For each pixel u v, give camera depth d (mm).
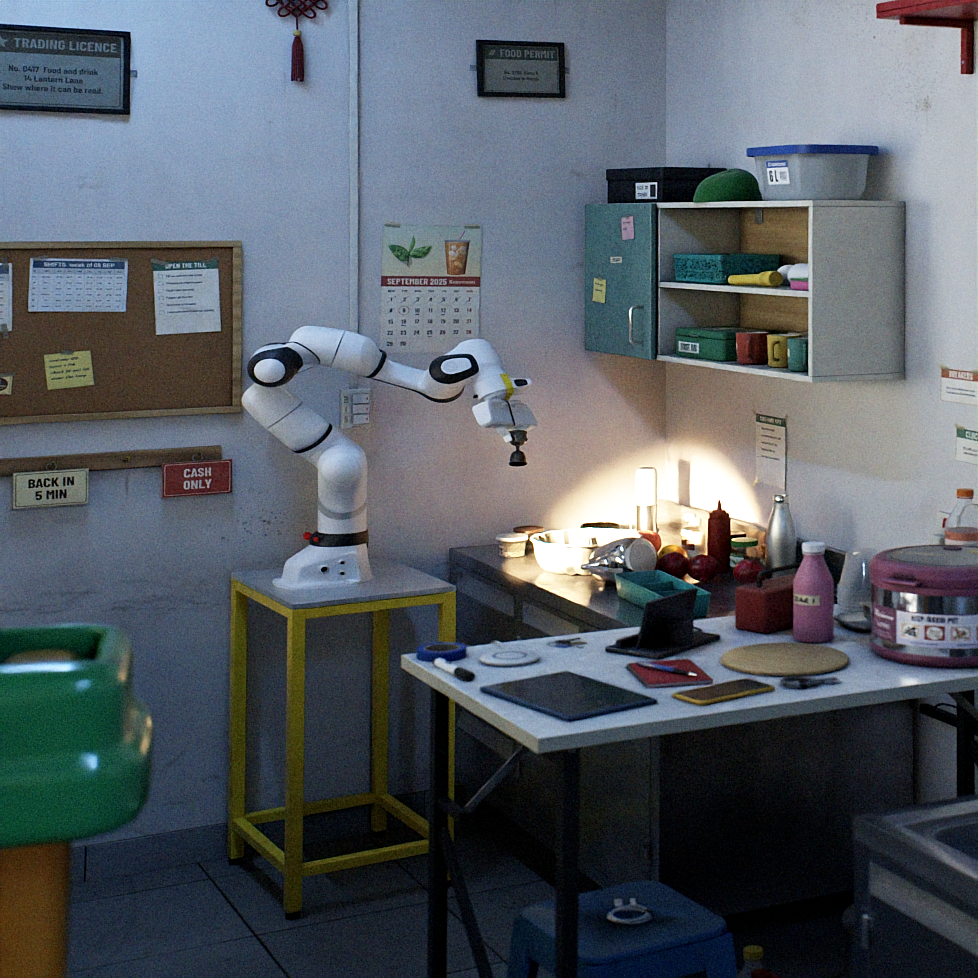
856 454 4331
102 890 4407
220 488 4559
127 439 4489
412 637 4836
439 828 3311
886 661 3264
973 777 3860
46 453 4403
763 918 4209
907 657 3232
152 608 4524
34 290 4372
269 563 4656
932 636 3213
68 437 4426
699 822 3855
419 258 4826
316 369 4704
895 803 4084
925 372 4087
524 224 4967
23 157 4370
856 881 2821
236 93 4600
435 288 4848
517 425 4469
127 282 4471
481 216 4908
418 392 4554
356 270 4738
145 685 4520
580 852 4141
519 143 4957
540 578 4438
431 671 3192
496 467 4939
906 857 2705
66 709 1853
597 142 5065
